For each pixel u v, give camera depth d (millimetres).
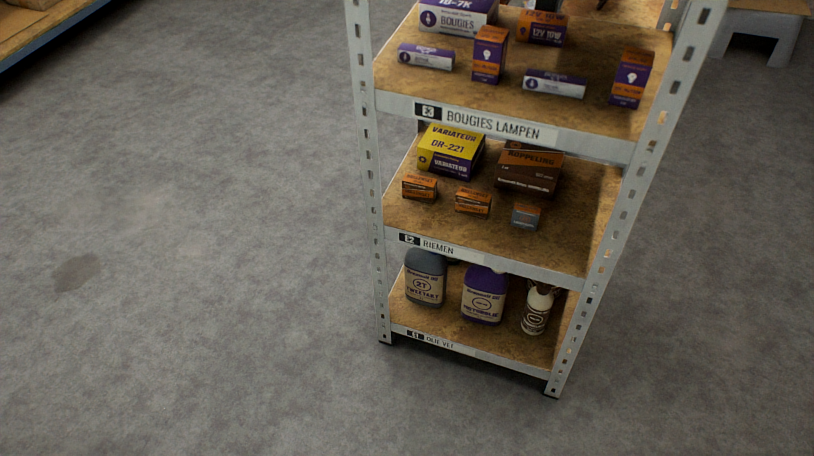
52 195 1970
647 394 1450
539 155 1241
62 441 1387
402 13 2820
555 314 1475
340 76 2448
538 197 1229
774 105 2268
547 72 911
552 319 1465
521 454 1351
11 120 2263
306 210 1906
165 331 1593
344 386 1474
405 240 1193
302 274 1723
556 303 1498
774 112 2237
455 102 901
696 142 2120
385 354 1536
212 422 1414
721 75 2416
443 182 1268
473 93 917
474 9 995
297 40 2656
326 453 1358
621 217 1867
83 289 1696
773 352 1526
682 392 1452
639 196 893
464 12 995
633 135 839
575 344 1241
